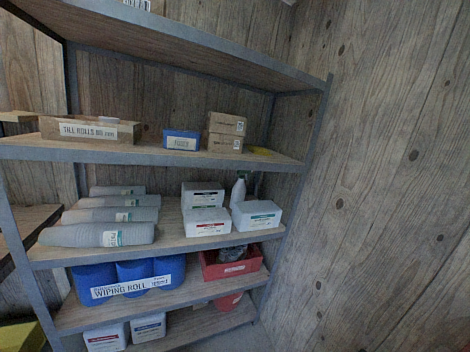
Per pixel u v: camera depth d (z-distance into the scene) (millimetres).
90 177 814
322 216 757
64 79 616
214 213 785
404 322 445
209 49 533
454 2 370
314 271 774
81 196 809
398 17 484
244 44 900
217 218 750
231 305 1081
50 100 651
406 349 433
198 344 971
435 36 407
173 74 816
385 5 516
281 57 1012
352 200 629
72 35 545
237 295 1041
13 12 378
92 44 616
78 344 843
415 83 451
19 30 544
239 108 1021
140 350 821
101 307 662
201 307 1110
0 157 346
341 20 673
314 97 821
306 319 793
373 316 523
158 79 797
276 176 1105
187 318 1026
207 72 830
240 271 959
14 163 665
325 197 748
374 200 554
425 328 403
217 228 741
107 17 400
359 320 564
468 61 354
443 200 393
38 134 474
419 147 444
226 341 1014
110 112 760
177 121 904
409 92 465
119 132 512
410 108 463
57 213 736
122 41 553
